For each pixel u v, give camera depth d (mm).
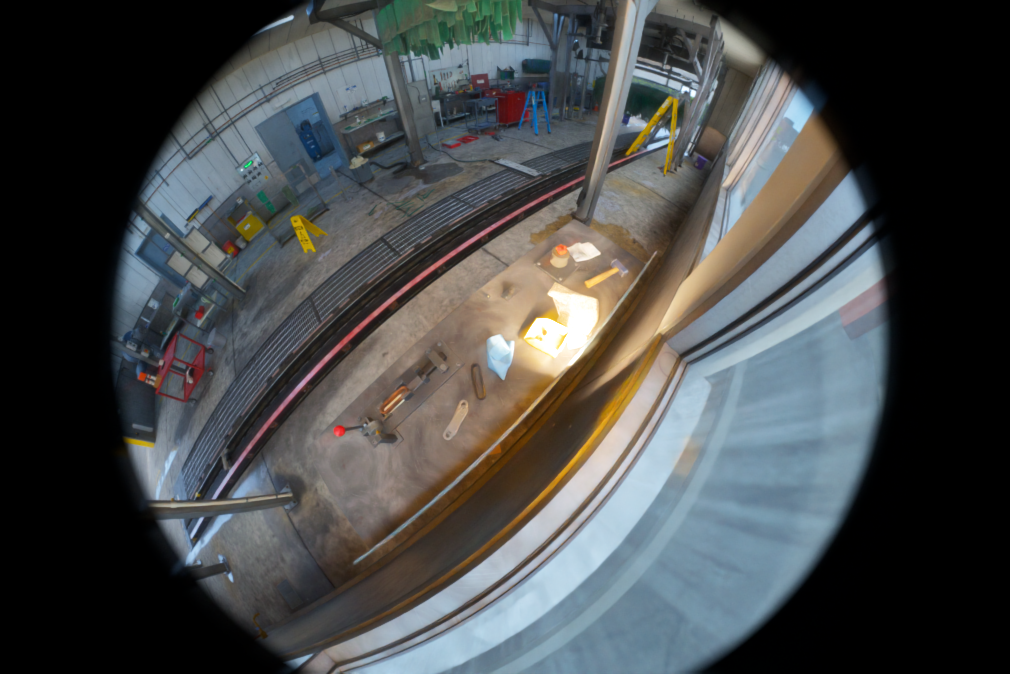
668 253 2141
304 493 1297
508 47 3809
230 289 2114
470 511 808
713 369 428
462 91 4349
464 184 3005
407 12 617
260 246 2976
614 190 2928
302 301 2187
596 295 975
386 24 755
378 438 622
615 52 646
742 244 258
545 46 4216
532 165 3290
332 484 650
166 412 1396
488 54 3794
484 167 3265
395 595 337
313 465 1418
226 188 2131
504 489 707
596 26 1317
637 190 2981
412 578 411
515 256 2276
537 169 3203
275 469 1357
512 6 619
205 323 2235
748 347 313
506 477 891
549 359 856
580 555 323
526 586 261
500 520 431
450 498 1365
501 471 1196
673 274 940
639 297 1876
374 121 3493
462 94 4262
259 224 3159
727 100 2613
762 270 190
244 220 2781
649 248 2342
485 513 594
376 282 2086
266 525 1077
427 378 789
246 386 1718
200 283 1619
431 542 754
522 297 979
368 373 1783
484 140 3979
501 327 920
